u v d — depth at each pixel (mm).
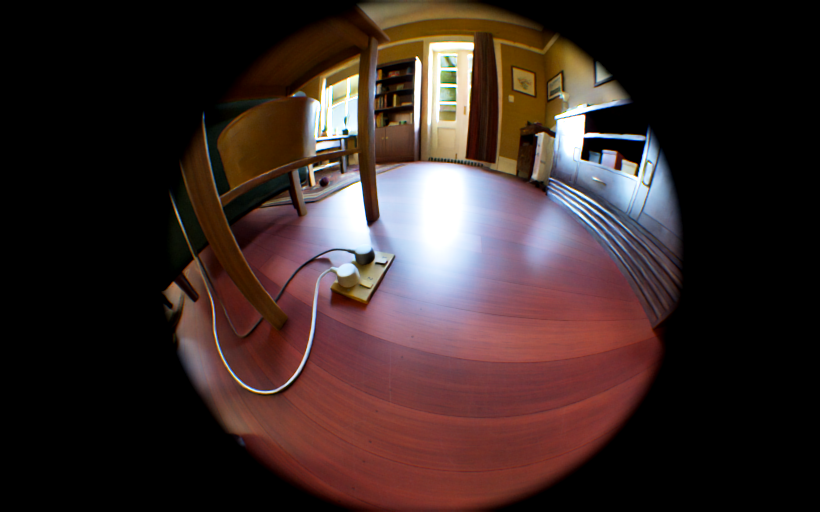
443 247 345
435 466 54
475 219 467
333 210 529
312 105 138
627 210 213
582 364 113
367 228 409
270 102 66
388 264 287
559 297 227
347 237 374
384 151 1969
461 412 110
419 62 947
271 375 102
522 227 450
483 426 91
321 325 189
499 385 131
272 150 128
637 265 171
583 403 63
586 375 95
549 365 134
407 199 592
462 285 262
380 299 236
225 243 73
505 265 302
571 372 112
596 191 408
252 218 630
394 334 192
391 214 478
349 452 57
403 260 309
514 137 1575
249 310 170
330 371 139
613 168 253
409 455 66
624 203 224
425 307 228
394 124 1689
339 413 97
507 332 189
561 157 694
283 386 96
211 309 120
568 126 473
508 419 91
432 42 686
